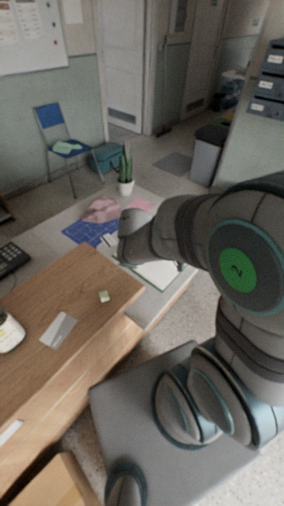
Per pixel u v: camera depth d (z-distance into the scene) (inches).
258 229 4.55
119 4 115.37
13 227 88.10
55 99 93.98
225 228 5.34
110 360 42.38
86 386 38.97
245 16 168.35
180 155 134.16
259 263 4.69
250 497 41.34
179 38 129.35
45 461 43.75
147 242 12.49
